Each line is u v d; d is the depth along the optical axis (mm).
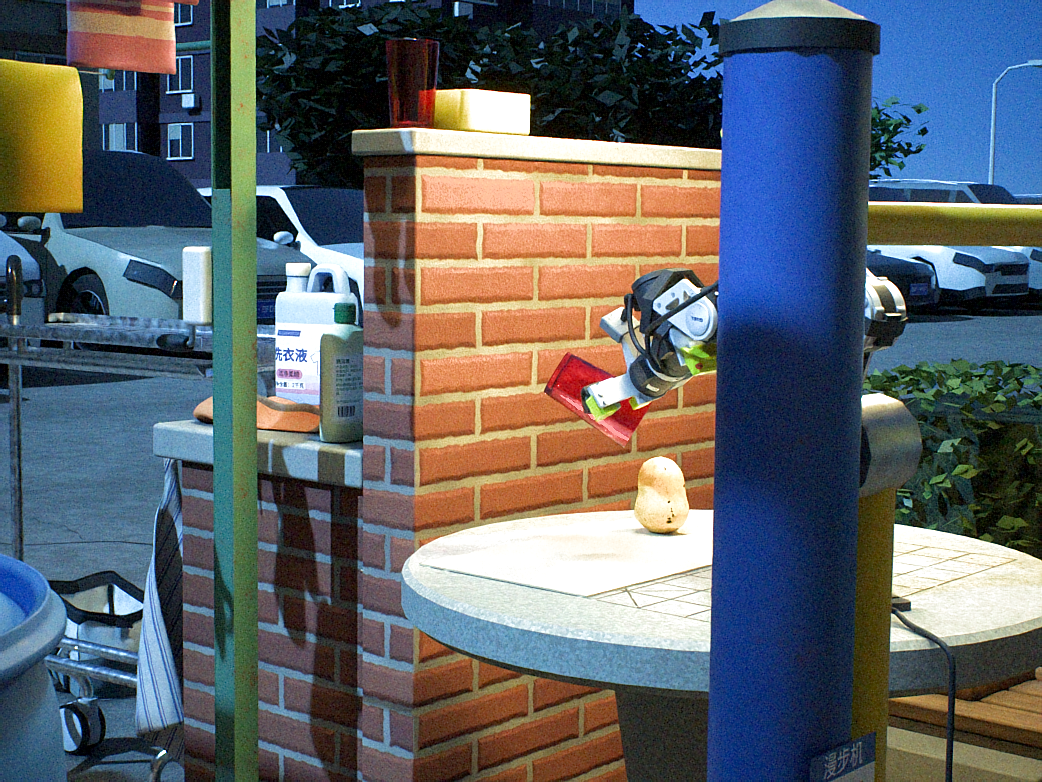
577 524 2304
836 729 916
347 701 2494
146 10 2236
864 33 878
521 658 1744
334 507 2484
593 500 2653
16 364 3289
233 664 2374
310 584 2530
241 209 2322
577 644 1703
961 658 1699
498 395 2464
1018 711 2457
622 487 2708
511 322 2473
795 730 906
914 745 3372
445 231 2353
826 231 881
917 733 3453
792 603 899
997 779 3226
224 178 2348
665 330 1938
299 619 2552
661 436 2778
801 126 874
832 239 883
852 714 994
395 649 2391
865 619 987
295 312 2790
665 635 1687
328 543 2498
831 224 882
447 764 2439
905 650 1671
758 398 895
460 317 2390
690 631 1705
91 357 3319
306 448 2486
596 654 1694
